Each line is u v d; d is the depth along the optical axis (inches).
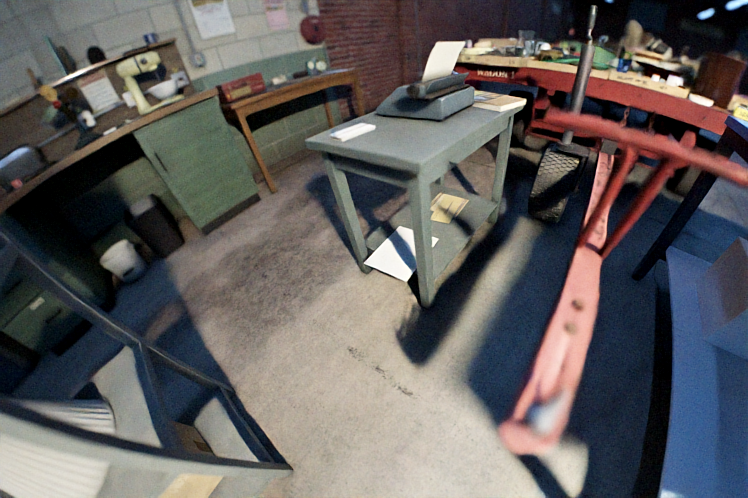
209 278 49.57
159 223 51.82
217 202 59.29
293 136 96.04
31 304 26.18
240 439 24.34
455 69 58.06
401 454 26.79
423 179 24.39
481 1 158.74
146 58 35.11
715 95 32.13
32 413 4.79
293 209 66.70
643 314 37.18
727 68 27.87
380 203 65.16
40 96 23.90
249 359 36.00
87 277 38.62
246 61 67.02
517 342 36.38
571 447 25.42
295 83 64.28
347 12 89.04
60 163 25.83
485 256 49.47
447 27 144.58
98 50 31.37
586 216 25.20
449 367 34.51
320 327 40.11
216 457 15.71
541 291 42.64
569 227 54.50
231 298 45.20
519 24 229.25
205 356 36.13
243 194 65.04
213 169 54.98
